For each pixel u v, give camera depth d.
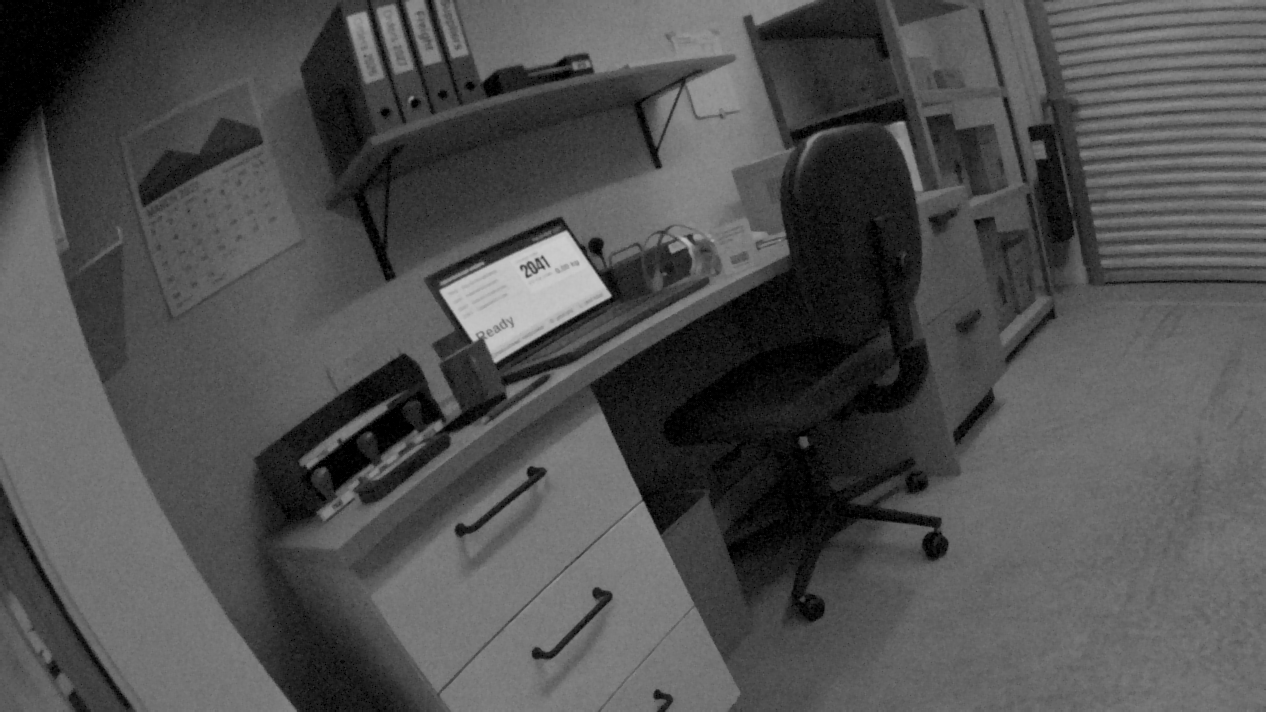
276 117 0.676
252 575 0.894
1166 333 2.450
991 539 1.624
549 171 1.283
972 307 1.917
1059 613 1.367
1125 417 1.954
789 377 1.413
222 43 0.483
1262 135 2.308
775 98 1.831
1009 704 1.218
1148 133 2.559
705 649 1.154
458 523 0.741
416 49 0.709
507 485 0.796
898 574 1.609
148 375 0.629
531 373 0.929
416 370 0.866
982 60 2.641
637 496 0.990
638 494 0.991
